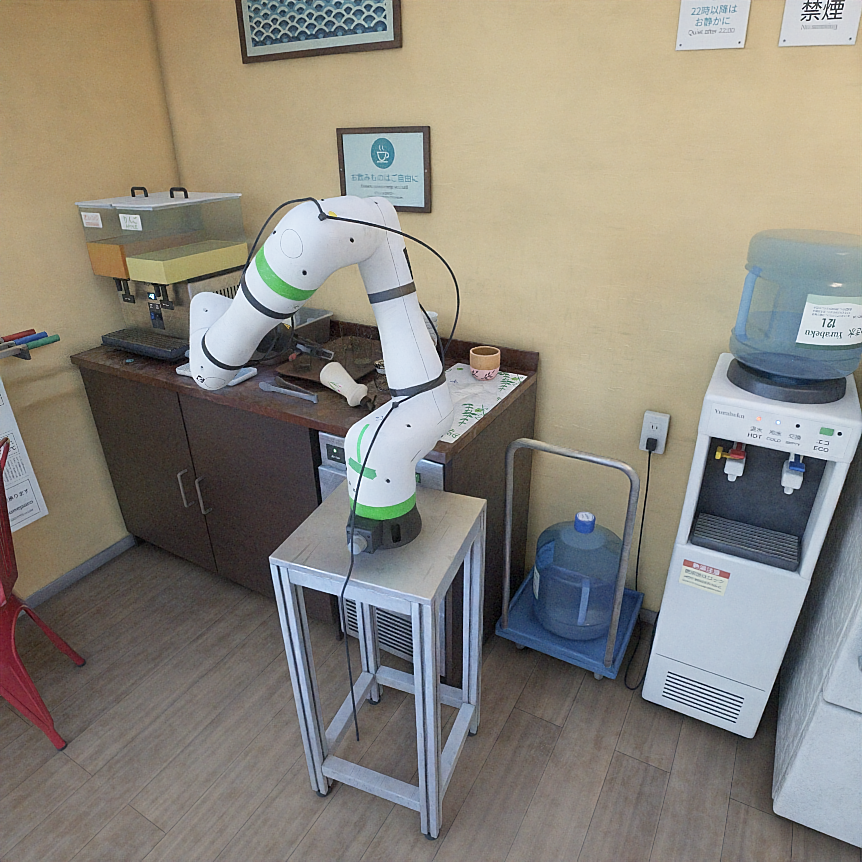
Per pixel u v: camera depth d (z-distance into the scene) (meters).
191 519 2.111
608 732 1.666
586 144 1.545
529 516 2.121
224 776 1.560
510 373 1.831
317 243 0.993
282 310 1.113
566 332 1.780
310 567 1.141
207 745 1.643
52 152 1.876
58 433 2.096
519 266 1.770
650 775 1.546
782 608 1.404
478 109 1.644
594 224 1.616
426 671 1.145
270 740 1.658
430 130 1.736
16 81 1.737
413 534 1.210
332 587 1.142
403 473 1.143
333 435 1.611
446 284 1.915
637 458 1.828
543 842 1.401
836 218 1.341
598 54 1.446
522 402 1.787
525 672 1.863
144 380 1.879
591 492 1.957
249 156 2.097
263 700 1.779
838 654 1.175
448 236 1.845
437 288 1.937
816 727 1.242
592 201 1.595
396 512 1.170
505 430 1.708
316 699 1.369
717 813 1.449
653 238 1.557
